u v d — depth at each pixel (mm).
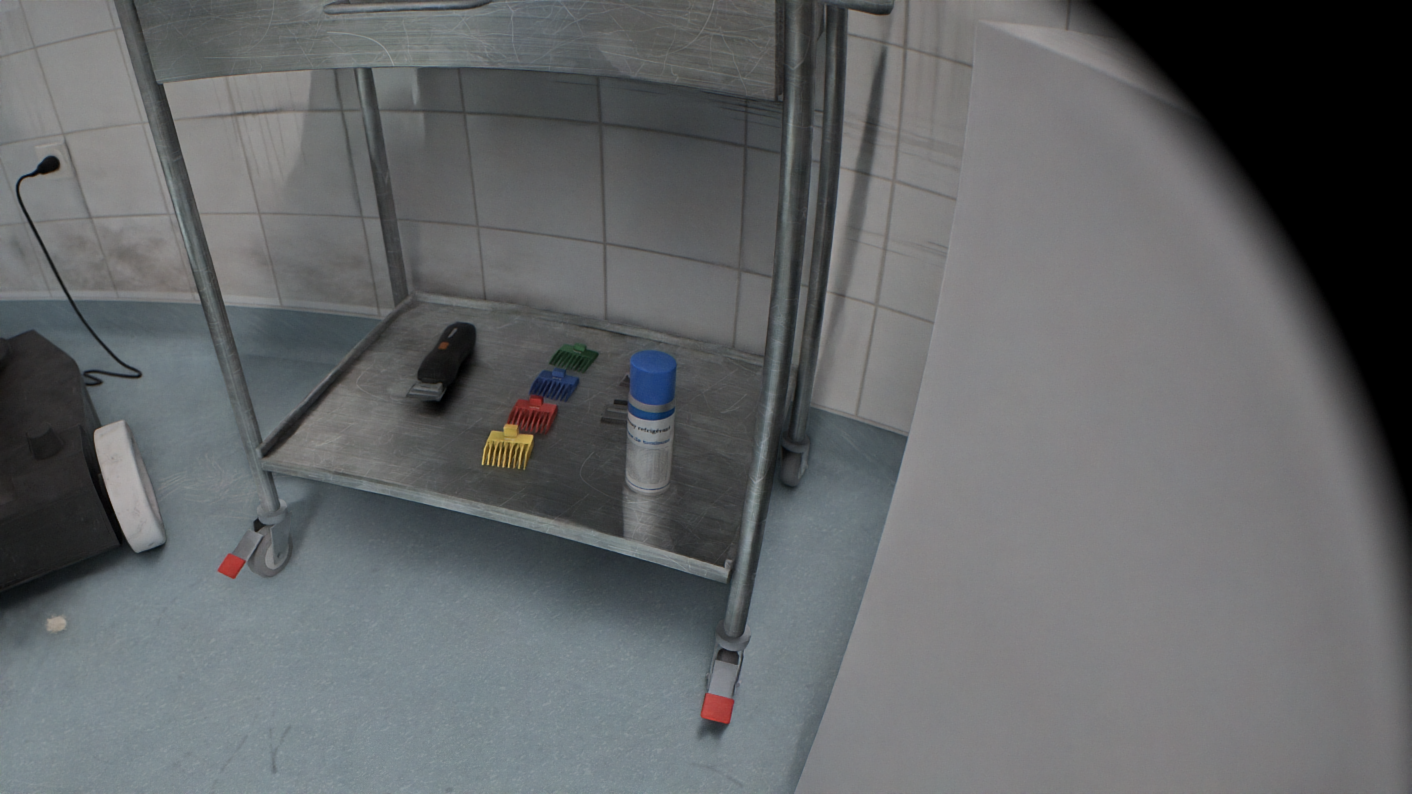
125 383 1705
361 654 1218
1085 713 482
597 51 554
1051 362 370
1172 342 295
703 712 1020
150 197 1462
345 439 1155
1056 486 416
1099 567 418
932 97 753
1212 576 346
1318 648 297
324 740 1152
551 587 1238
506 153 1133
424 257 1358
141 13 660
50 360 1486
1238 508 310
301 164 1289
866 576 1181
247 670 1232
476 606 1237
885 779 704
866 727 692
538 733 1113
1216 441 303
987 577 502
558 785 1071
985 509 474
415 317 1315
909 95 769
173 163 820
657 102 960
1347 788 307
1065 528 426
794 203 587
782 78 513
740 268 1118
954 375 435
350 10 569
